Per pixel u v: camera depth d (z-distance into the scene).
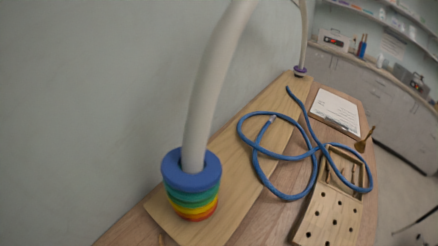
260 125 0.370
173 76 0.221
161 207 0.217
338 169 0.278
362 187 0.217
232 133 0.351
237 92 0.424
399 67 0.701
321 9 1.213
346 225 0.167
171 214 0.209
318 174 0.268
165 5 0.146
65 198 0.116
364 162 0.277
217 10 0.222
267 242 0.193
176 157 0.162
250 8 0.107
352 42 1.203
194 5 0.181
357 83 1.089
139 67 0.166
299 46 0.998
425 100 0.478
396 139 0.936
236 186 0.249
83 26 0.082
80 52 0.094
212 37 0.110
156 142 0.247
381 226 0.547
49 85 0.076
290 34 0.665
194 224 0.198
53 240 0.082
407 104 0.692
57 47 0.068
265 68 0.535
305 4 0.287
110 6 0.093
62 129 0.104
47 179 0.090
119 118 0.171
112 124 0.165
